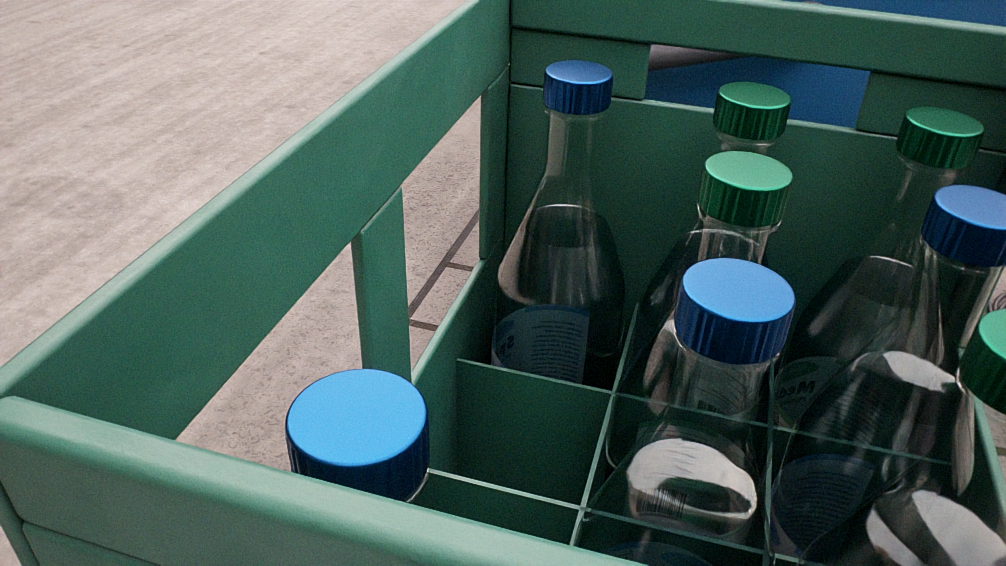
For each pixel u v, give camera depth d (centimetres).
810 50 38.7
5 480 14.3
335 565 12.5
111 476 13.1
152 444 13.3
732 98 35.8
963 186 29.2
